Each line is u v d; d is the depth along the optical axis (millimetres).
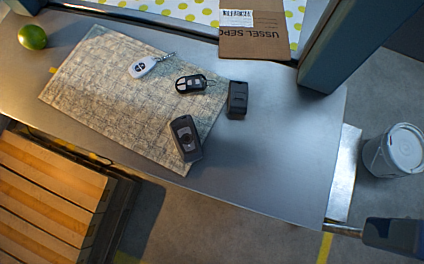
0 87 448
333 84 386
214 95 425
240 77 439
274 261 1055
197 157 383
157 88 431
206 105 420
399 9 216
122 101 425
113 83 436
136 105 422
